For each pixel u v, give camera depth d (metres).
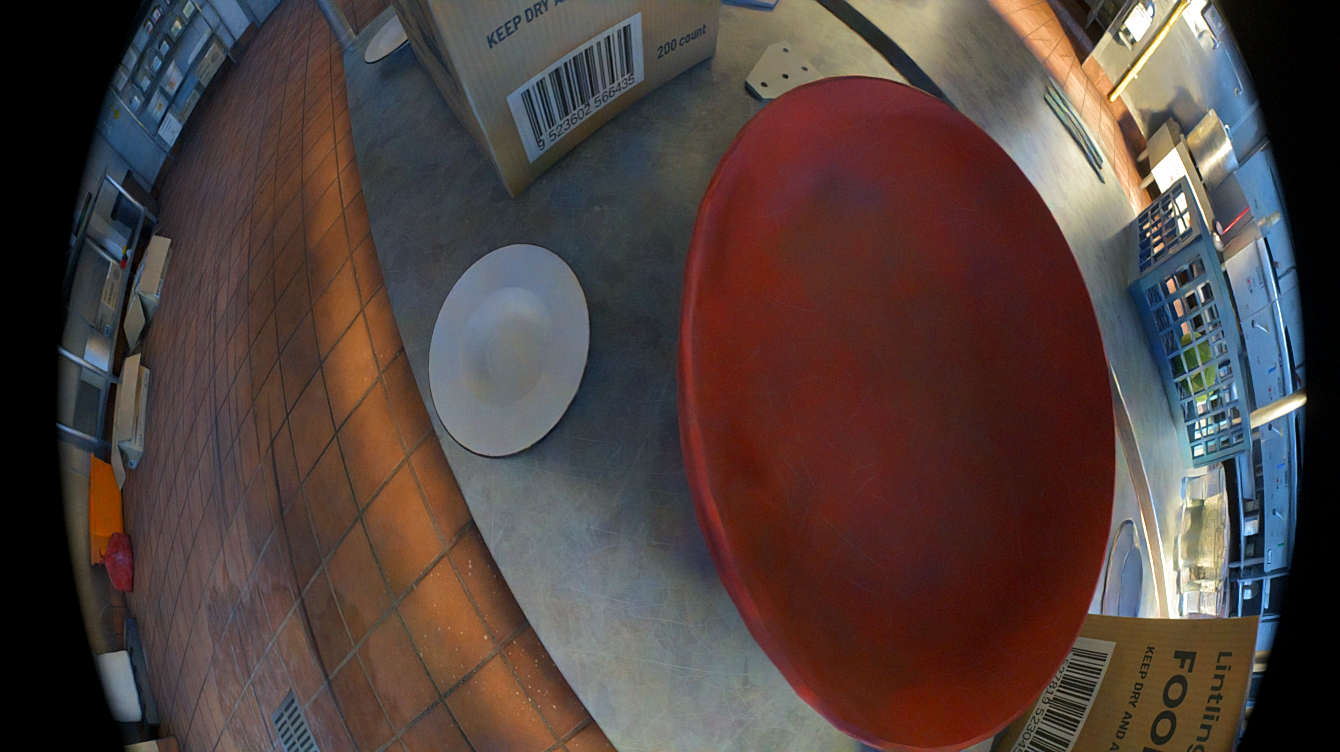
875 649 0.200
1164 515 0.300
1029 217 0.204
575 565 0.293
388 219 0.360
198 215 0.714
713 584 0.293
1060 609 0.147
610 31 0.295
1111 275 0.401
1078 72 1.133
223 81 1.141
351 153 0.700
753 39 0.434
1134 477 0.347
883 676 0.180
